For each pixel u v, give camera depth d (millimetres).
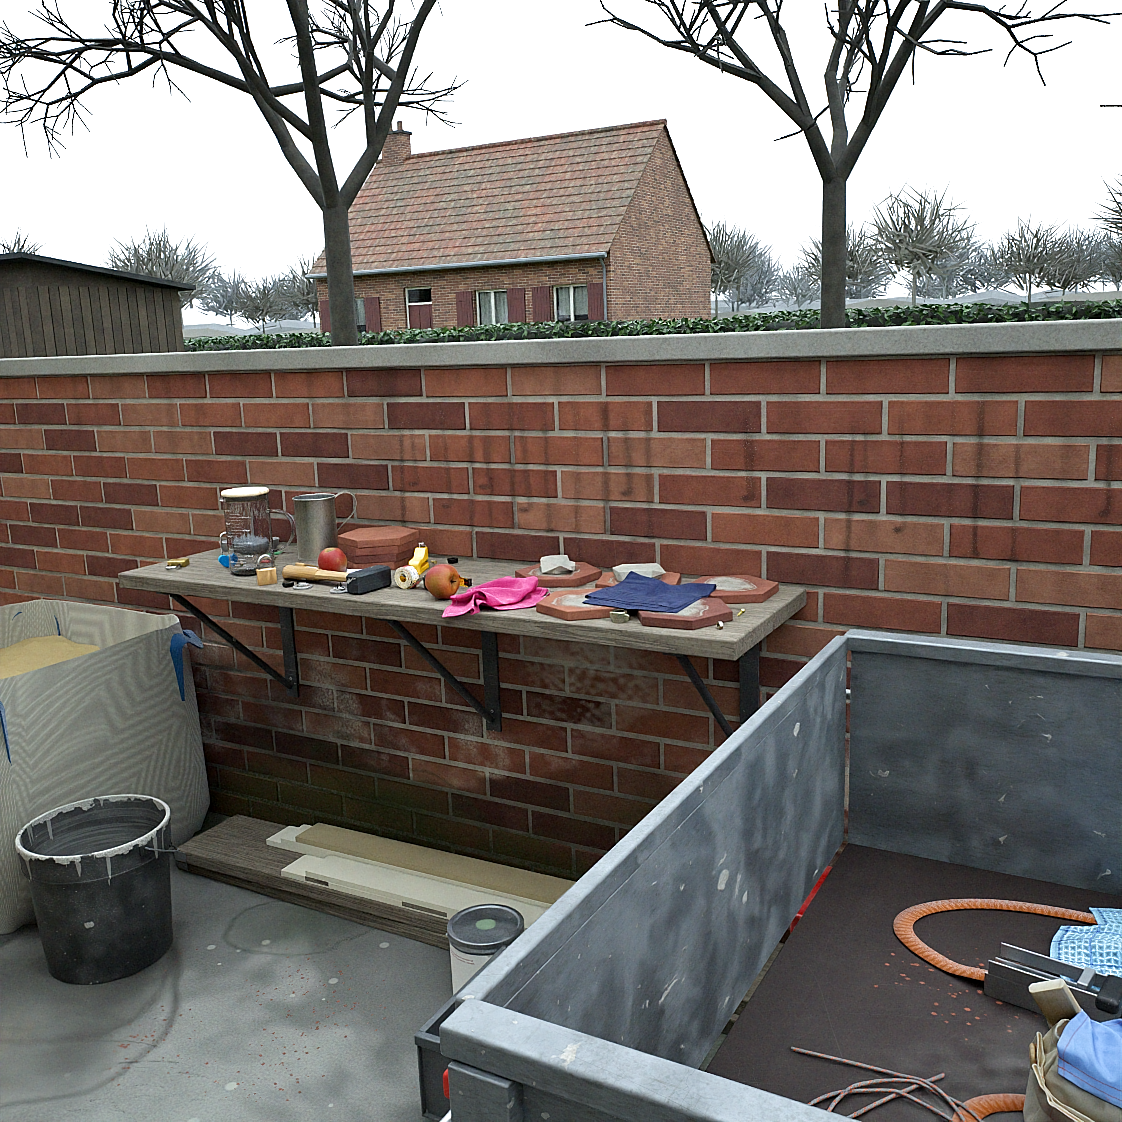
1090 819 1541
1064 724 1534
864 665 1660
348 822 2863
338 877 2507
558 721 2470
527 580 2088
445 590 2096
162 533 3000
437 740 2652
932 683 1614
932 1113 1133
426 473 2512
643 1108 681
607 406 2250
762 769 1337
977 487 1922
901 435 1973
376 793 2794
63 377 3069
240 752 3012
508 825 2597
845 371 1997
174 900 2632
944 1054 1223
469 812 2649
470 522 2477
